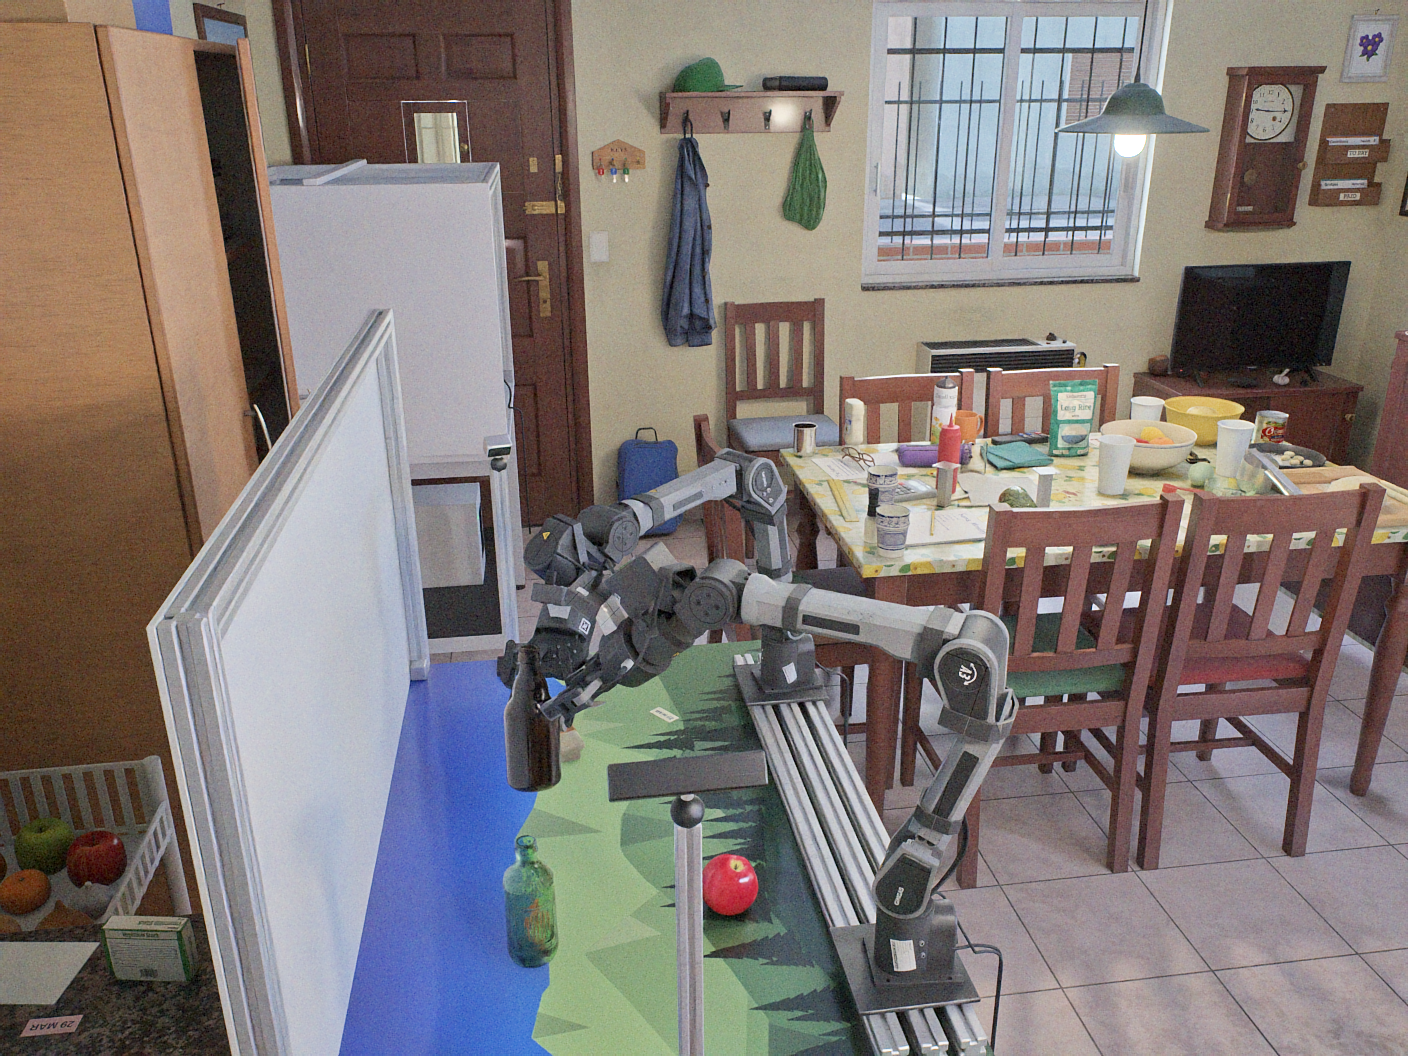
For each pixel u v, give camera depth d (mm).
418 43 4146
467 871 1541
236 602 844
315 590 1273
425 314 3025
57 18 1513
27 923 1569
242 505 977
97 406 1621
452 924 1444
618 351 4649
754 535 1859
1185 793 3007
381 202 2911
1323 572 2733
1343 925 2535
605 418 4740
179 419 1646
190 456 1680
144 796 1734
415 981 1352
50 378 1598
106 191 1525
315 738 1227
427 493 3702
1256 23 4562
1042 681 2596
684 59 4293
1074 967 2417
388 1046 1261
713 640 3208
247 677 974
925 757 3174
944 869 2720
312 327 2997
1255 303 4730
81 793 1717
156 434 1647
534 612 4072
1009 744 3235
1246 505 2395
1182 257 4865
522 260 4480
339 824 1329
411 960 1385
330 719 1313
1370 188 4813
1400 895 2627
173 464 1666
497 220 3803
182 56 1768
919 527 2678
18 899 1566
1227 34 4561
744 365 4748
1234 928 2526
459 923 1445
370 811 1544
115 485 1664
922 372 4771
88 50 1465
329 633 1337
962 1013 1266
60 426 1623
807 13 4300
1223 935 2506
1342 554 2511
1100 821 2894
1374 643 3025
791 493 4691
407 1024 1290
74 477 1651
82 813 1729
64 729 1785
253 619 1004
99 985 1195
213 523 1774
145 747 1816
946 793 1200
